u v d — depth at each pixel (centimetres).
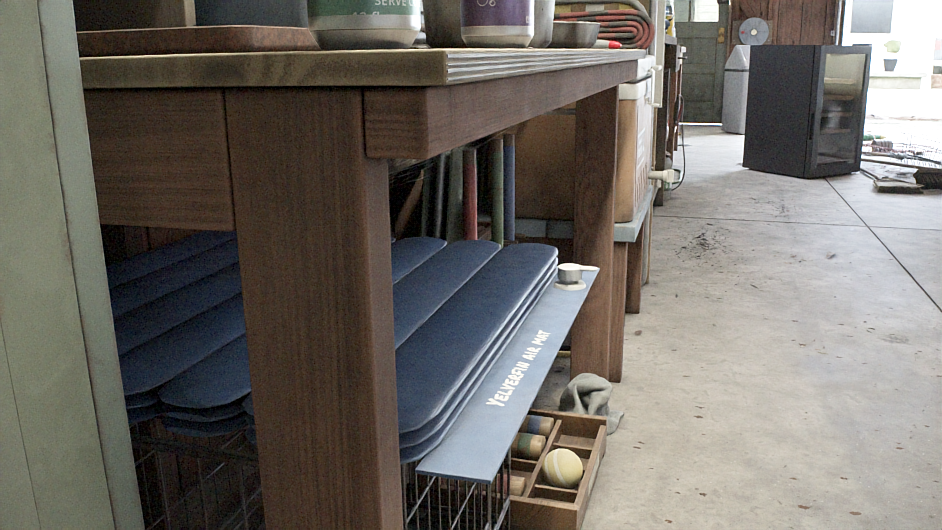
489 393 71.5
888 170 521.9
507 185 145.5
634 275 239.6
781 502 139.9
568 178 184.3
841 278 276.6
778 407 177.5
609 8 253.8
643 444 162.0
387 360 49.6
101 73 46.5
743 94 733.9
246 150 46.1
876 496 140.7
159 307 86.0
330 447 49.8
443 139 45.4
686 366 201.7
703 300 254.5
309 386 49.1
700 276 281.5
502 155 136.9
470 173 121.8
